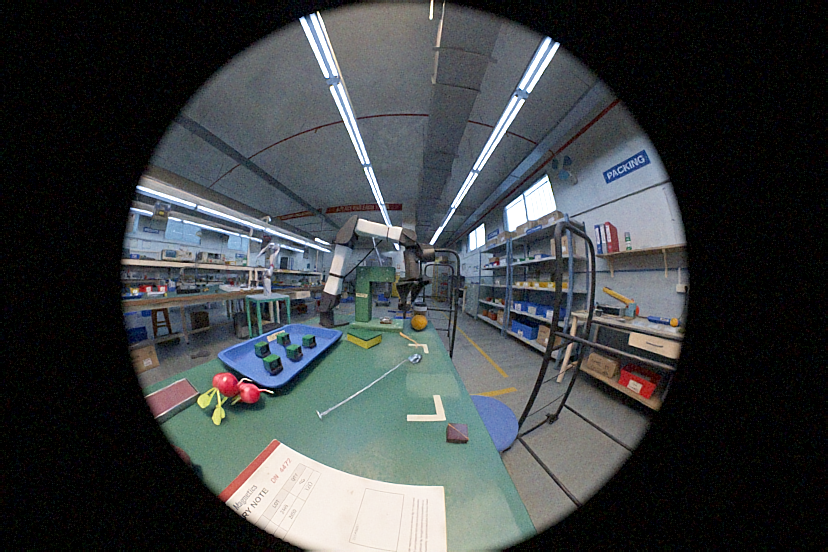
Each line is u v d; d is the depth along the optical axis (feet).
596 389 1.688
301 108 3.165
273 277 15.639
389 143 6.417
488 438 0.397
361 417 0.552
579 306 3.762
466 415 0.565
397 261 27.003
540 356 4.660
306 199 12.036
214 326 3.681
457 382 0.866
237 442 0.171
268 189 8.847
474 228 15.939
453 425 0.487
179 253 1.762
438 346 1.484
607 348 0.581
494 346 6.389
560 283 1.281
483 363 4.945
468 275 17.560
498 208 10.317
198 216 6.939
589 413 1.190
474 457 0.319
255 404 0.406
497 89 2.303
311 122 4.150
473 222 15.780
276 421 0.375
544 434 1.396
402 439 0.443
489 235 12.225
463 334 8.364
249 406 0.375
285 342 1.090
